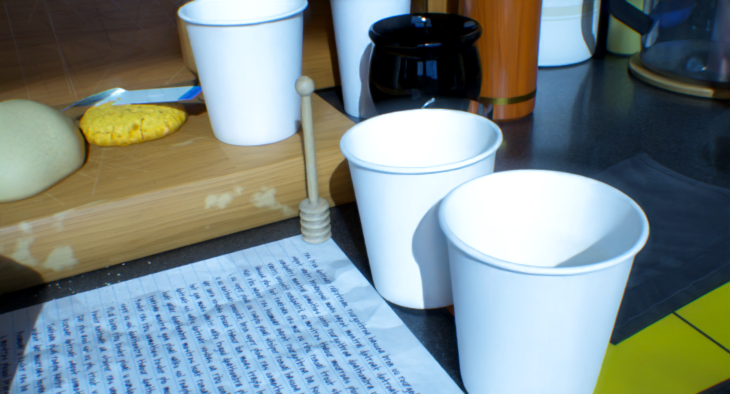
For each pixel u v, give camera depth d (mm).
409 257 392
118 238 459
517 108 650
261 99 496
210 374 371
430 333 395
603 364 363
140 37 646
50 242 440
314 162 461
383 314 411
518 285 287
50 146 466
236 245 484
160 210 464
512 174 351
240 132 509
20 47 608
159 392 360
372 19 625
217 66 484
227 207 485
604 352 323
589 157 584
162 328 406
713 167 560
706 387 345
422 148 443
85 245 451
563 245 359
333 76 733
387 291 415
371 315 410
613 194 331
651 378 353
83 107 600
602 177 541
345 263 459
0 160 444
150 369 376
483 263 291
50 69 622
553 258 364
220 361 380
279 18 471
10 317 420
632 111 668
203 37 476
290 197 504
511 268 280
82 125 537
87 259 455
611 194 332
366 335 395
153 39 652
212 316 415
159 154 508
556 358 305
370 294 428
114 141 521
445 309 408
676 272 426
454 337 391
